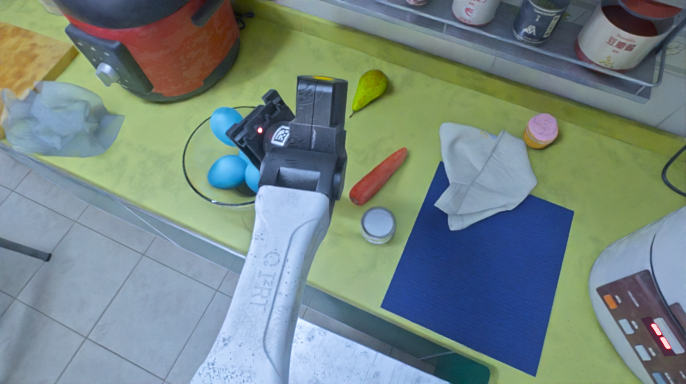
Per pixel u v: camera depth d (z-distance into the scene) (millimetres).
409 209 720
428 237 693
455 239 692
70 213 1528
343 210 719
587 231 702
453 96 827
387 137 785
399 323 644
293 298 296
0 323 1357
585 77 586
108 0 597
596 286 616
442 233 696
